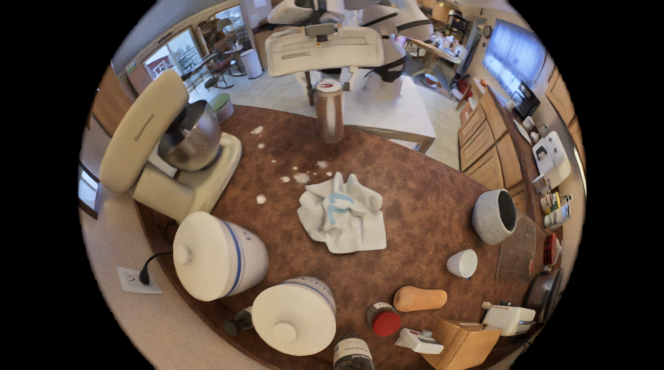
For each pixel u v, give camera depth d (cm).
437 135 162.6
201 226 18.5
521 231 28.2
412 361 18.1
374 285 28.8
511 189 55.0
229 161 38.8
